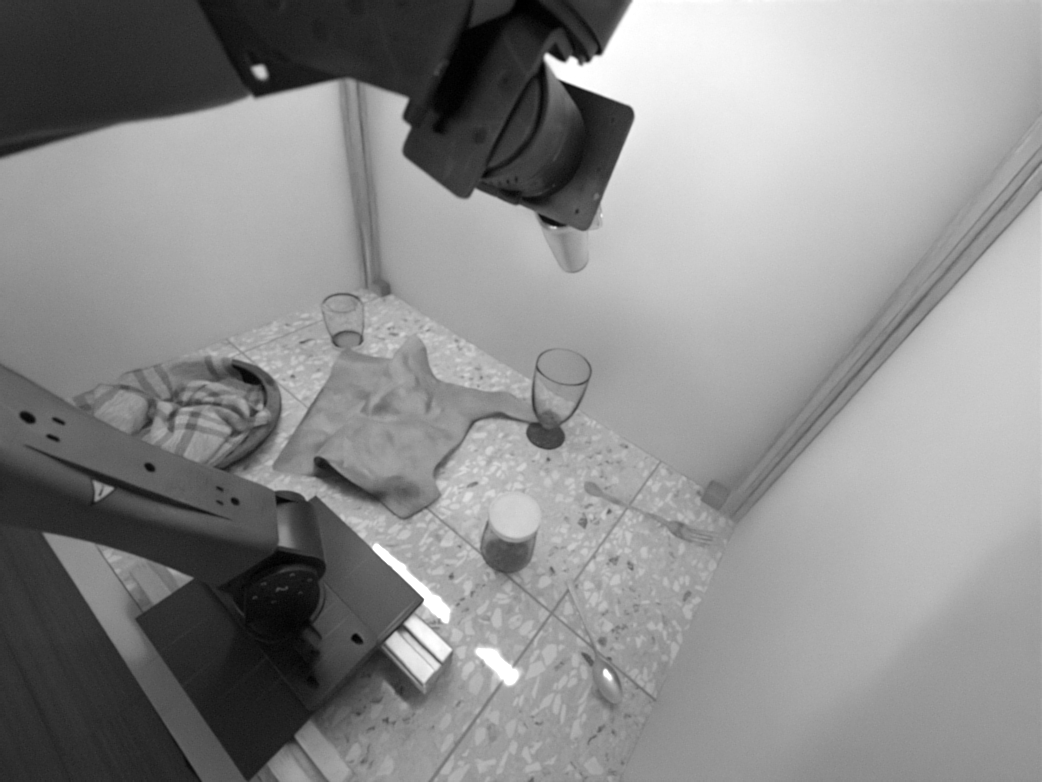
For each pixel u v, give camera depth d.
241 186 0.672
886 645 0.183
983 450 0.202
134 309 0.644
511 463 0.673
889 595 0.201
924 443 0.259
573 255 0.457
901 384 0.356
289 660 0.402
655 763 0.356
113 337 0.641
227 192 0.661
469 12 0.159
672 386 0.639
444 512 0.597
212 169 0.632
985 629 0.143
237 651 0.409
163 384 0.625
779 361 0.531
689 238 0.524
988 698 0.128
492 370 0.823
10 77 0.125
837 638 0.220
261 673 0.400
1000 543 0.159
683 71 0.448
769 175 0.447
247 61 0.145
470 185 0.200
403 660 0.429
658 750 0.368
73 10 0.122
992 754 0.117
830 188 0.423
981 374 0.245
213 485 0.301
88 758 0.929
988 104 0.341
